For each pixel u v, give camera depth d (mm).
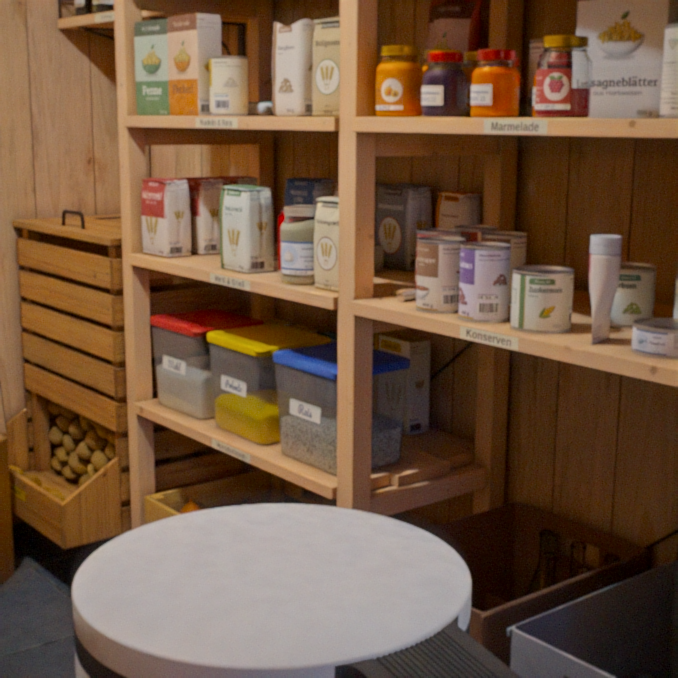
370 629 835
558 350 1430
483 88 1501
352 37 1692
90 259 2477
